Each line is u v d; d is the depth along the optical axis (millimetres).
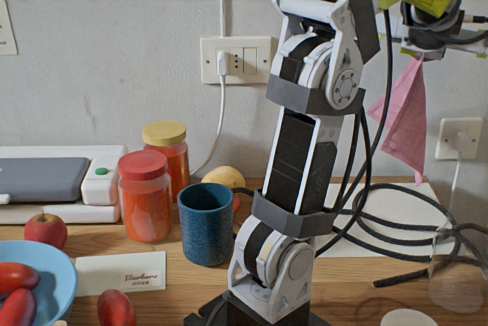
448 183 1078
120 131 1016
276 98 570
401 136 863
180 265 830
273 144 624
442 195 1091
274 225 617
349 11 523
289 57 561
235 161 1049
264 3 911
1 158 956
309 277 647
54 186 880
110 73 963
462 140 997
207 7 912
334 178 1047
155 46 942
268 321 638
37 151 978
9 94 979
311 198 606
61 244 837
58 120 1004
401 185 1023
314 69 541
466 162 1057
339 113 572
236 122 1011
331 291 780
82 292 779
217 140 999
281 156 616
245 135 1023
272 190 631
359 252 854
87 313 746
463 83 981
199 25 926
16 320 677
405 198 985
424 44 739
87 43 938
